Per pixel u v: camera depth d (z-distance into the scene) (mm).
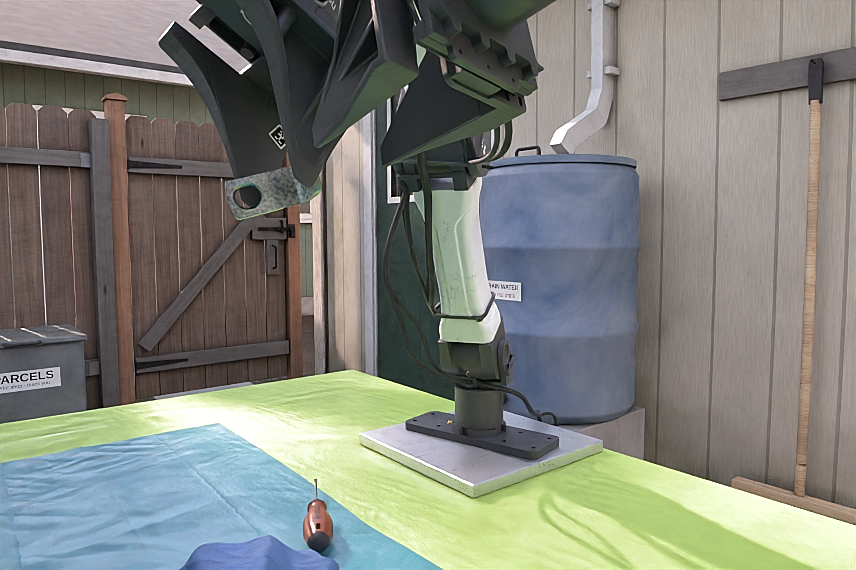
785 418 1943
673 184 2202
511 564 515
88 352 3433
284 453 783
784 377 1941
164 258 3671
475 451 745
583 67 2472
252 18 333
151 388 3661
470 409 768
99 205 3349
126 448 796
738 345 2050
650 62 2244
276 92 342
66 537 556
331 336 4115
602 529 575
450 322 725
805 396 1837
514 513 611
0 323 3159
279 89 339
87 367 3398
